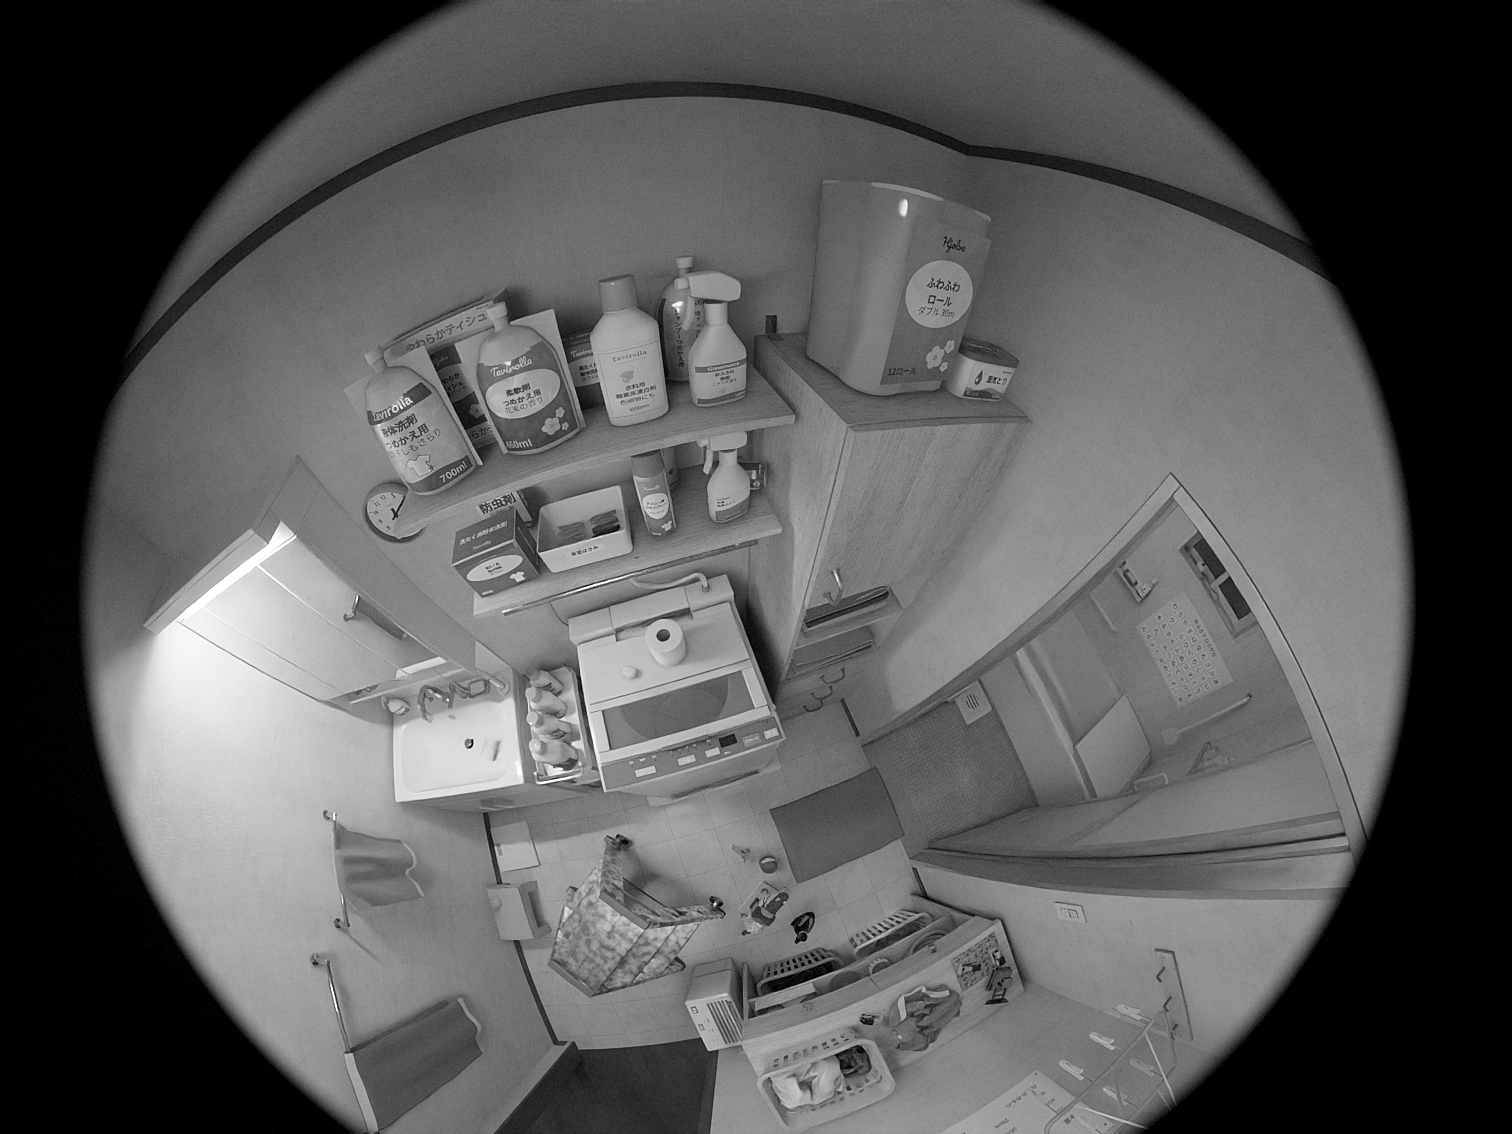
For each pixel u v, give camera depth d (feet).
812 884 5.280
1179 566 3.779
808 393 1.834
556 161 0.888
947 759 6.398
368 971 1.424
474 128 0.545
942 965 2.530
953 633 3.448
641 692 3.636
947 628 3.528
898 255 1.107
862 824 5.817
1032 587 2.346
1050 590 2.179
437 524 2.452
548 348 1.334
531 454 1.699
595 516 2.623
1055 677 6.959
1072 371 1.451
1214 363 0.628
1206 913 0.674
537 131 0.705
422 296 1.154
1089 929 1.631
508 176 0.852
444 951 2.658
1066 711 6.591
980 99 0.472
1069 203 0.826
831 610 3.631
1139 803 2.633
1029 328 1.586
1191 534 3.405
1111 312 1.023
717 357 1.633
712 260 1.684
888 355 1.528
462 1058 1.420
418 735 4.170
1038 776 5.718
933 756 6.448
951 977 2.421
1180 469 1.020
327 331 0.932
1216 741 3.010
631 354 1.463
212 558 0.819
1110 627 5.409
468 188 0.805
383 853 2.553
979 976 2.354
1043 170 0.801
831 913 4.967
